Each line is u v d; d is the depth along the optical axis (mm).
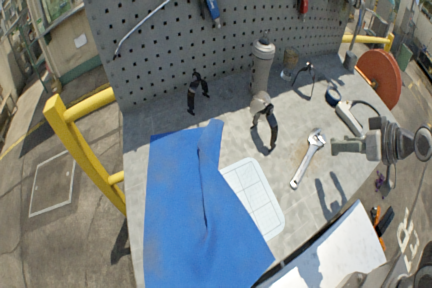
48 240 1013
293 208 374
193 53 525
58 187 1302
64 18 1536
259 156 452
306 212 367
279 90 596
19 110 2139
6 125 1919
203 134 486
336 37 720
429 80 3361
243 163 438
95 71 2386
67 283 865
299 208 373
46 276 834
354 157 439
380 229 833
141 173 430
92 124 1745
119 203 1013
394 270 217
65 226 1114
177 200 388
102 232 1130
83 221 1161
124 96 510
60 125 528
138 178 422
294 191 396
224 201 385
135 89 514
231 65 613
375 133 226
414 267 692
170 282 298
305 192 393
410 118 1804
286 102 562
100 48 385
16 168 1385
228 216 368
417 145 142
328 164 431
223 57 578
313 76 534
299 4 512
